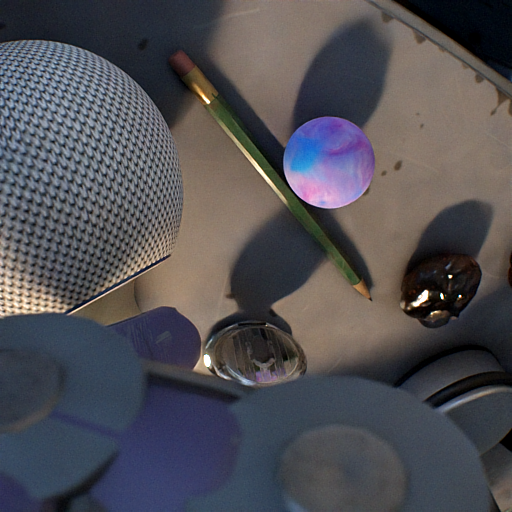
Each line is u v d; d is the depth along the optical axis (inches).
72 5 6.10
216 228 8.49
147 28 6.48
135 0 6.23
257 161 7.63
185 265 8.82
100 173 4.42
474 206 9.17
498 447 15.52
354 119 7.77
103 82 4.76
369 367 11.31
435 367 11.21
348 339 10.62
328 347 10.65
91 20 6.27
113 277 4.82
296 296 9.65
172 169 5.42
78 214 4.31
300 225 8.74
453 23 32.03
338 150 6.63
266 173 7.77
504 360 12.36
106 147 4.49
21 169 4.01
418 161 8.40
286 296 9.61
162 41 6.62
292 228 8.75
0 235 4.02
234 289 9.30
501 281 10.53
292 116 7.58
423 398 10.88
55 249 4.26
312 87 7.36
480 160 8.59
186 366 4.54
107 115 4.58
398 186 8.62
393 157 8.27
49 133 4.15
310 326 10.18
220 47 6.80
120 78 5.10
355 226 8.95
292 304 9.75
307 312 9.94
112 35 6.44
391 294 10.08
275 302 9.65
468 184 8.85
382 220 8.98
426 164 8.46
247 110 7.41
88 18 6.24
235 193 8.18
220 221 8.43
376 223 8.99
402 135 8.06
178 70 6.67
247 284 9.28
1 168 3.95
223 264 8.94
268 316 9.83
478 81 7.69
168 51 6.71
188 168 7.79
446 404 10.35
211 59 6.88
